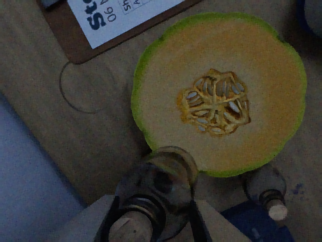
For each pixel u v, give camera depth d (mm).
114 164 326
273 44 196
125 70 287
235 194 324
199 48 201
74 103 305
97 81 294
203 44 200
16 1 274
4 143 298
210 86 211
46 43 285
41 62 293
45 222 295
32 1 273
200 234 93
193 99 216
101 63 287
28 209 283
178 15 264
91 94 299
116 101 299
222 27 195
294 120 212
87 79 294
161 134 227
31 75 299
